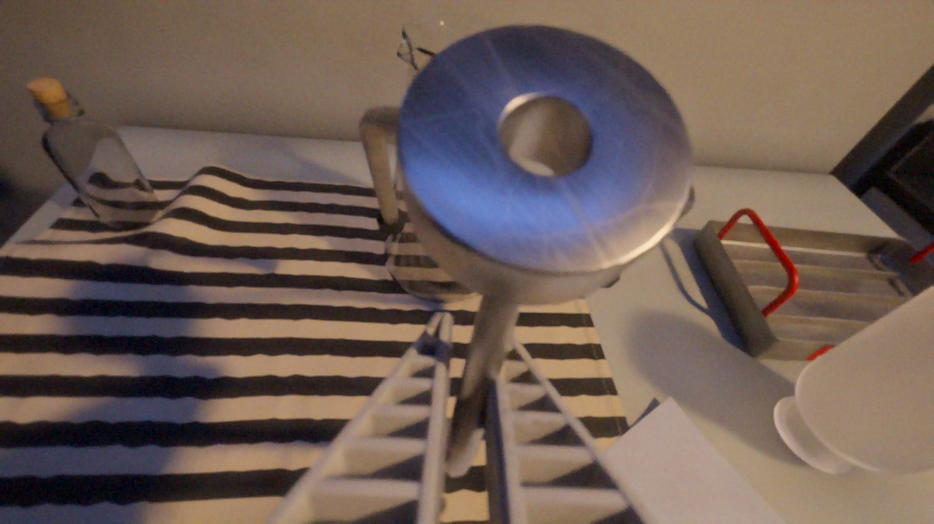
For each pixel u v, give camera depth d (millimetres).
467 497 209
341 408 231
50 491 189
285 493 200
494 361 79
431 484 58
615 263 60
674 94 401
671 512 216
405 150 64
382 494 56
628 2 335
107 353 236
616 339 288
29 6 309
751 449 247
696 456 238
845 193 464
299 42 341
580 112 70
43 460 197
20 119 375
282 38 338
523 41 74
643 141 68
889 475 247
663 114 70
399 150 64
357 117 396
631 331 295
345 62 356
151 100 370
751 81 396
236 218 318
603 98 71
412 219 73
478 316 79
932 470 252
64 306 252
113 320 250
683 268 346
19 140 391
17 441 201
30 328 240
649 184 65
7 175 419
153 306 259
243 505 195
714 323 310
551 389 80
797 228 359
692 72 385
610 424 245
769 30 360
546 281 61
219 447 210
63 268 261
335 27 335
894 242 373
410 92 68
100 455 201
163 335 247
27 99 362
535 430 73
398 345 263
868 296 334
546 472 66
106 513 186
